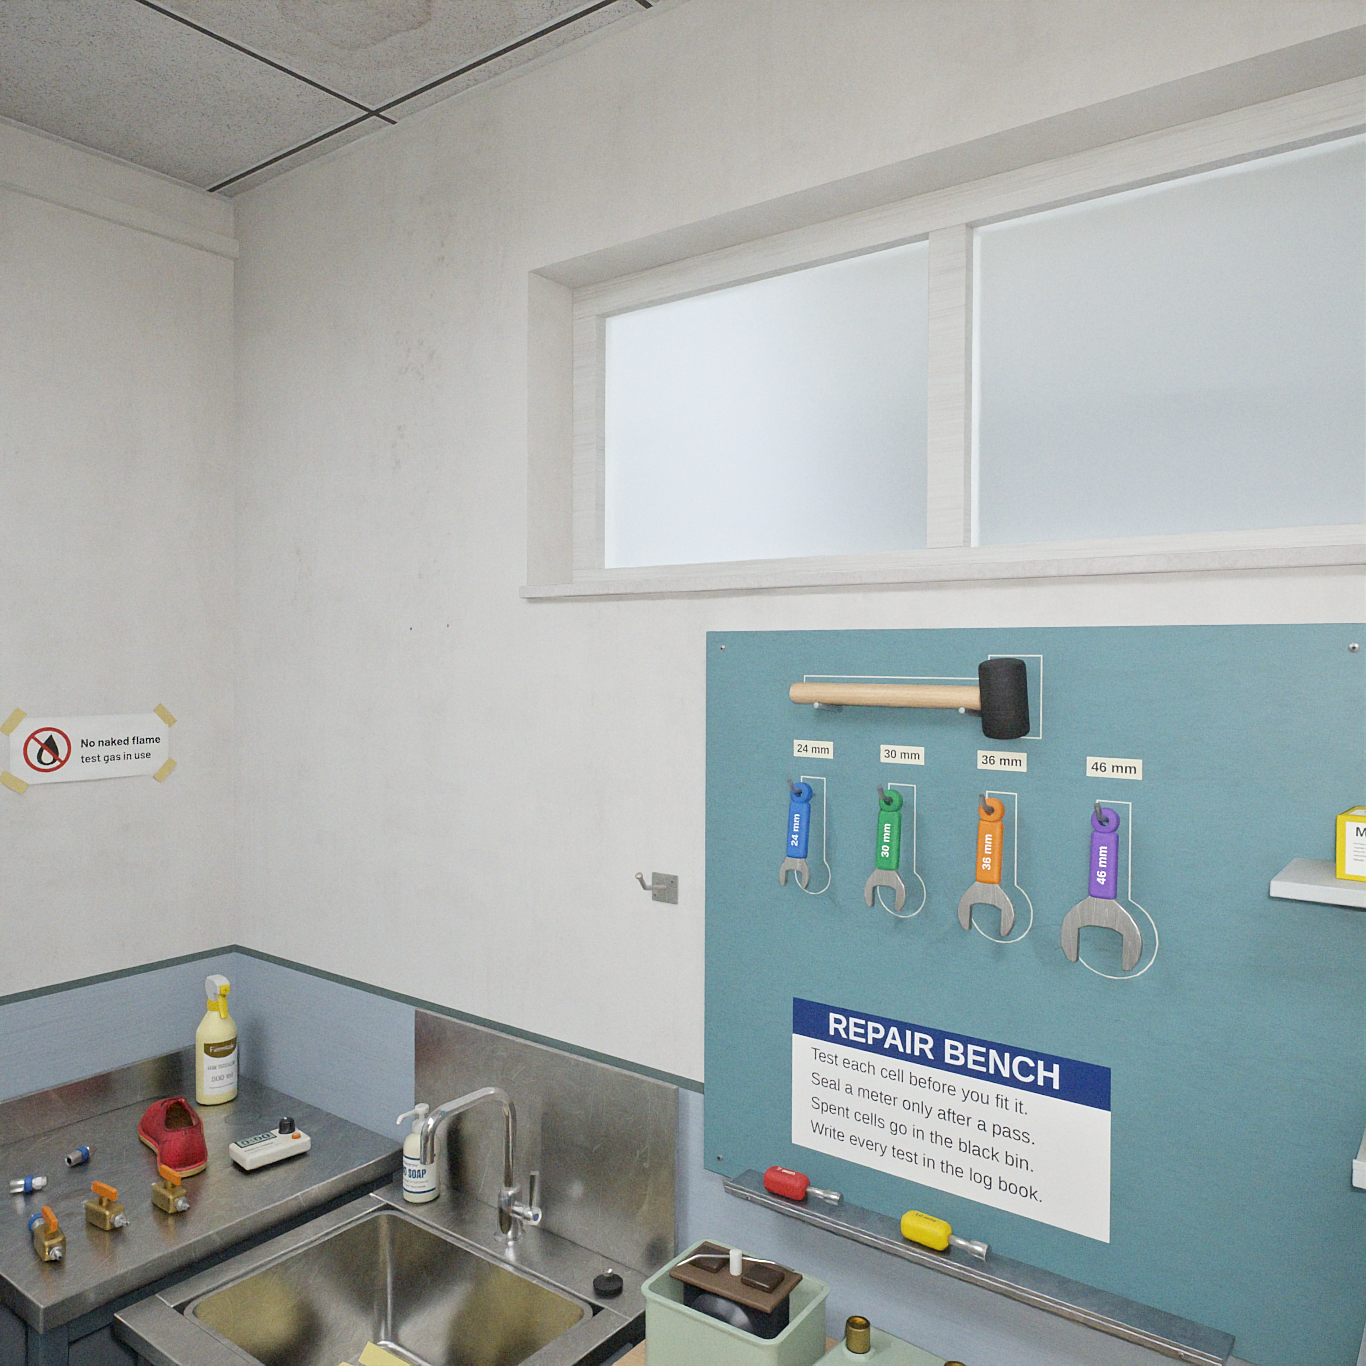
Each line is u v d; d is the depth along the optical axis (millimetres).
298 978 2245
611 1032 1731
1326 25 1127
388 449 2053
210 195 2312
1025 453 1458
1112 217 1388
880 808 1402
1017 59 1322
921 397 1548
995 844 1266
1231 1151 1157
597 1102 1714
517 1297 1668
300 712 2232
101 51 1772
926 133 1394
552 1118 1774
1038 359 1447
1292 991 1121
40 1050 2073
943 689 1301
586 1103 1728
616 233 1709
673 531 1818
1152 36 1229
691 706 1629
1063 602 1295
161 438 2244
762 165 1544
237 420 2363
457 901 1948
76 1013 2124
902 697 1329
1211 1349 1131
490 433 1886
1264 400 1286
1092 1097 1243
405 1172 1877
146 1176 1881
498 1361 1695
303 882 2232
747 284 1724
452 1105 1658
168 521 2258
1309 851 1111
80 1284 1558
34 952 2062
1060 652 1261
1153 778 1201
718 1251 1438
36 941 2065
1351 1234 1091
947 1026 1349
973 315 1500
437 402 1968
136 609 2207
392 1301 1849
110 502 2164
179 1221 1733
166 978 2266
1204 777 1169
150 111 1967
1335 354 1242
